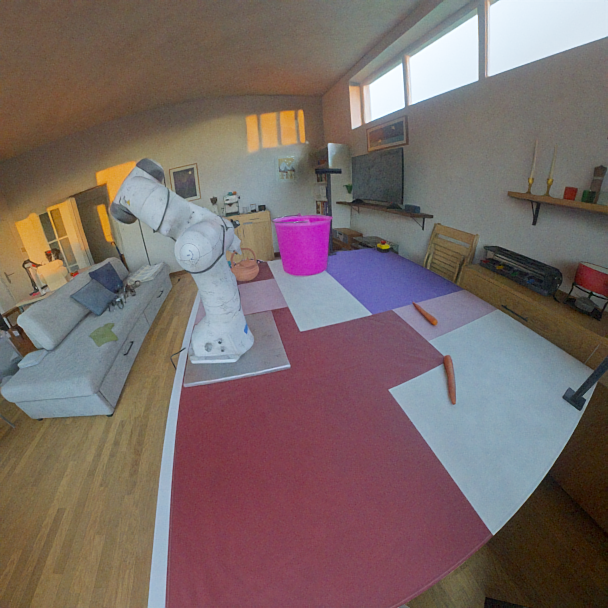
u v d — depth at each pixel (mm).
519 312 728
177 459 339
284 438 402
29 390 745
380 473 311
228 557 190
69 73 874
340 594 145
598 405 367
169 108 2235
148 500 671
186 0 673
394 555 181
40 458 676
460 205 1311
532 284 712
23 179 1747
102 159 2224
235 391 520
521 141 699
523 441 276
